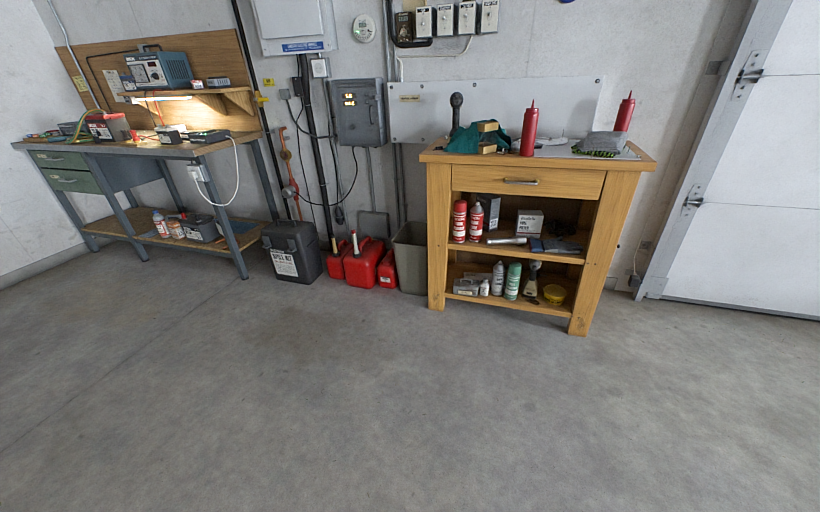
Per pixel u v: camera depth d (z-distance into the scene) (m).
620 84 1.453
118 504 1.079
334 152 2.051
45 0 2.182
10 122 2.196
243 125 2.168
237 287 2.151
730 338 1.586
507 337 1.656
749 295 1.684
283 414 1.337
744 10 1.226
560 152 1.311
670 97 1.422
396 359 1.563
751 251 1.579
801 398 1.300
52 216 2.457
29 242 2.357
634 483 1.067
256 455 1.198
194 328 1.818
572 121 1.511
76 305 2.054
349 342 1.673
